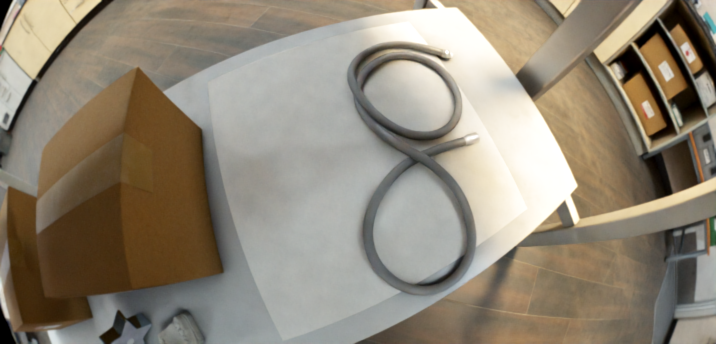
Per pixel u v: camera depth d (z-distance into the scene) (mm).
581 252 567
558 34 298
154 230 146
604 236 266
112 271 94
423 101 354
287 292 250
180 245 179
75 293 72
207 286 237
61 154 106
